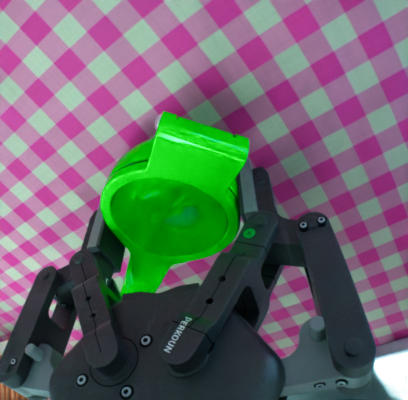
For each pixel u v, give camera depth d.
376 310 0.221
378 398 0.266
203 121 0.174
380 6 0.120
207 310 0.112
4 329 0.353
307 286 0.223
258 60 0.149
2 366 0.143
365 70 0.137
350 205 0.180
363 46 0.131
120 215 0.183
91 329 0.130
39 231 0.251
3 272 0.292
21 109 0.194
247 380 0.096
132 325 0.130
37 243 0.259
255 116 0.165
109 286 0.176
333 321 0.093
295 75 0.148
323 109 0.154
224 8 0.139
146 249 0.186
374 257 0.195
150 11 0.147
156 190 0.189
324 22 0.130
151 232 0.191
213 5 0.139
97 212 0.190
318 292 0.101
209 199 0.178
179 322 0.111
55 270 0.172
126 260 0.248
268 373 0.095
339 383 0.090
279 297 0.235
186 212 0.189
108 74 0.171
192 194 0.185
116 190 0.160
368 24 0.125
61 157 0.208
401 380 0.244
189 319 0.111
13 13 0.161
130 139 0.190
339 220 0.187
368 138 0.155
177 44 0.154
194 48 0.153
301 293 0.228
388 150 0.155
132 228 0.188
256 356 0.099
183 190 0.186
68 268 0.177
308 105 0.155
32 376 0.143
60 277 0.173
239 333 0.107
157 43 0.156
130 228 0.187
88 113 0.187
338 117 0.154
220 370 0.102
